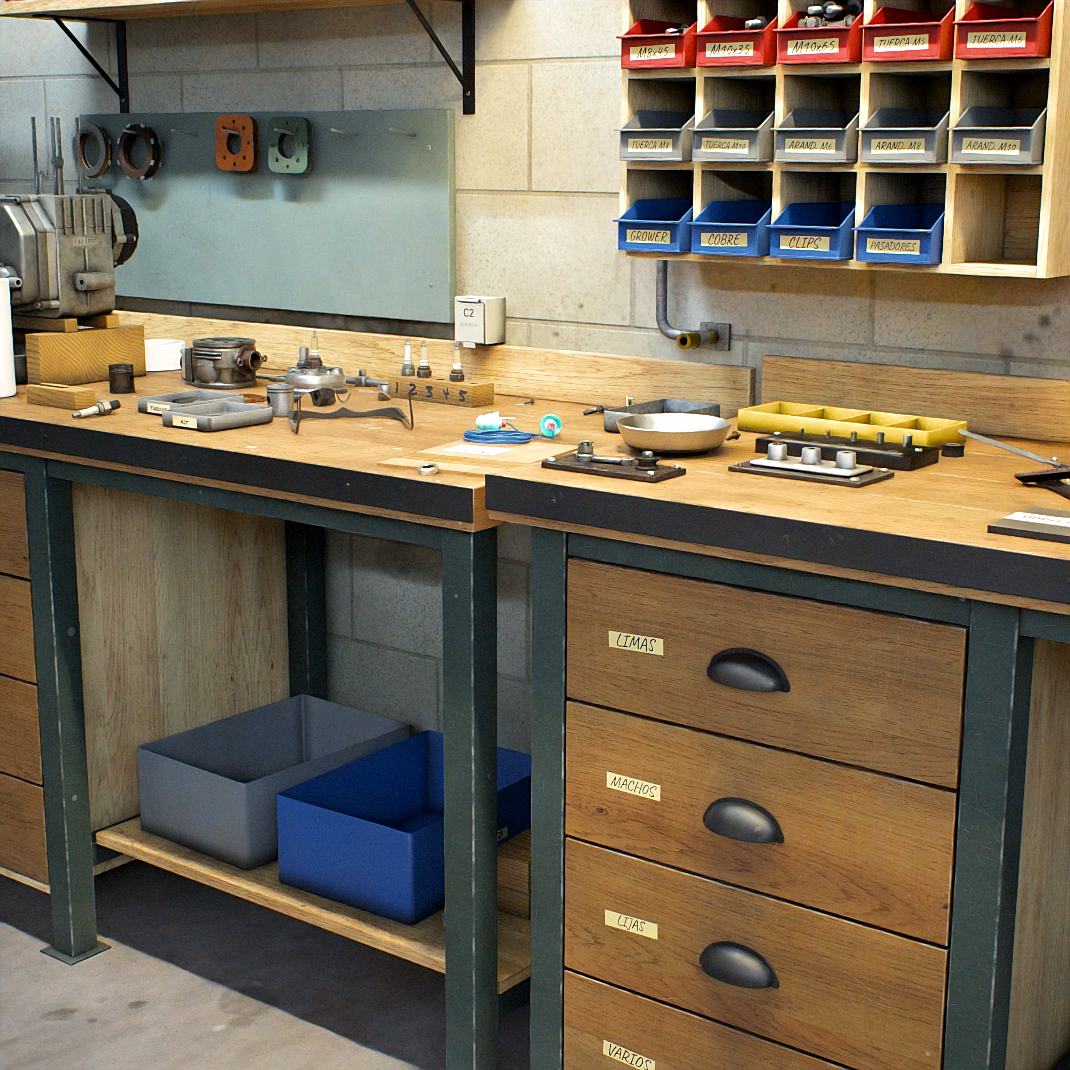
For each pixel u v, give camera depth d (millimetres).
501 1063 2450
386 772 2745
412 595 3009
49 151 3400
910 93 2246
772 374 2477
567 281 2693
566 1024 2134
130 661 2832
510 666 2900
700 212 2331
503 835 2579
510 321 2775
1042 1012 2057
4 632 2717
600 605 1991
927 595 1743
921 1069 1836
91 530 2732
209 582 2948
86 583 2738
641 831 2011
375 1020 2569
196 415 2415
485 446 2282
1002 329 2279
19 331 3040
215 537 2945
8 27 3412
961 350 2318
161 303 3276
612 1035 2091
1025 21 1985
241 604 3015
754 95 2401
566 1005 2129
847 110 2355
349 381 2868
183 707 2939
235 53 3046
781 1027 1937
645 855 2013
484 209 2768
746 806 1908
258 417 2471
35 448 2517
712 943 1973
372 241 2885
